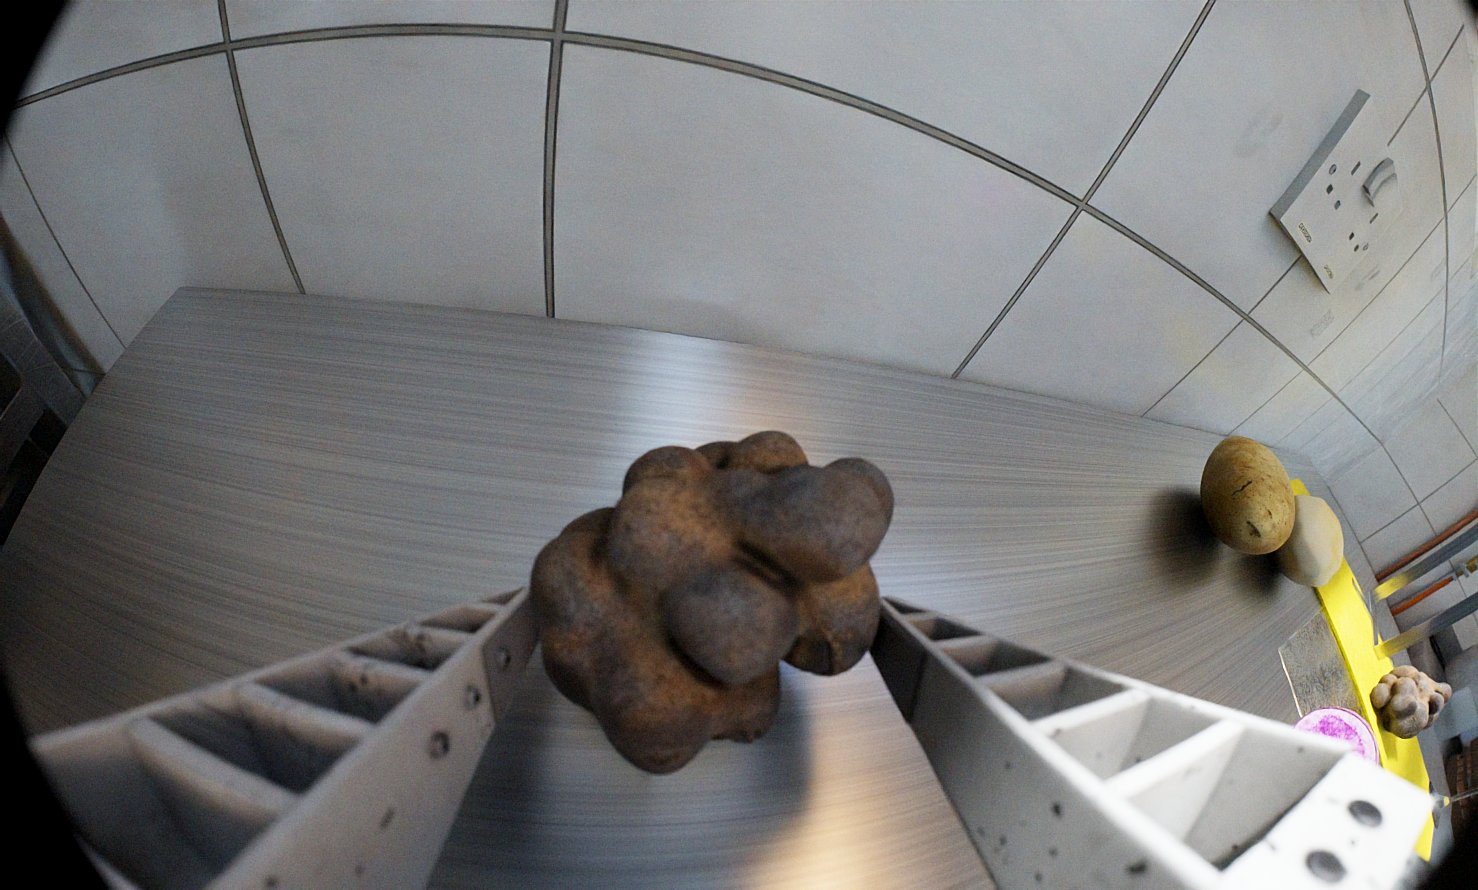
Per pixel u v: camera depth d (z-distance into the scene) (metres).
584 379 0.153
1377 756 0.068
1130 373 0.247
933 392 0.206
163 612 0.056
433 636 0.056
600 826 0.075
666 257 0.165
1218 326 0.217
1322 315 0.213
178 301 0.106
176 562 0.065
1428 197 0.116
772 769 0.094
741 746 0.096
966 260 0.176
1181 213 0.156
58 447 0.053
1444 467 0.426
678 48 0.108
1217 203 0.149
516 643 0.069
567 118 0.119
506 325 0.157
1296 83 0.096
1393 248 0.156
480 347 0.147
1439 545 0.411
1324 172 0.119
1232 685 0.142
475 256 0.152
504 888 0.059
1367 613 0.232
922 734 0.064
